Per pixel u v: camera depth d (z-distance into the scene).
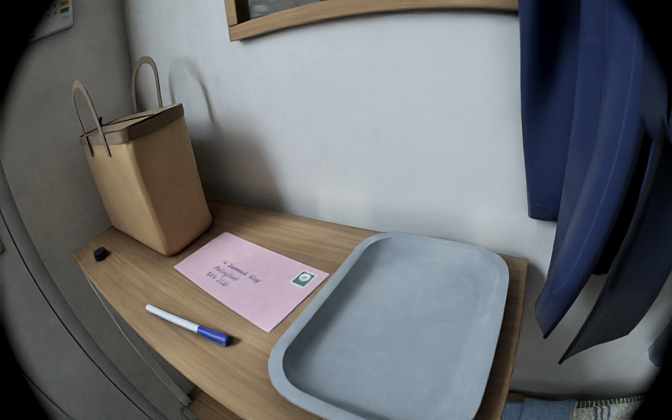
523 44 0.233
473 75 0.314
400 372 0.260
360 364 0.275
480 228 0.402
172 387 0.752
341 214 0.513
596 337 0.237
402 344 0.288
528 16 0.209
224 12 0.424
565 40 0.228
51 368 0.497
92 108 0.362
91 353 0.626
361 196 0.476
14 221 0.426
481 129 0.340
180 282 0.412
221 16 0.430
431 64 0.332
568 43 0.228
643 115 0.135
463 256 0.370
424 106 0.363
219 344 0.312
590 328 0.223
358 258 0.385
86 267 0.466
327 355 0.288
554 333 0.410
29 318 0.458
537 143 0.298
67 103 0.490
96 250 0.489
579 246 0.226
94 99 0.553
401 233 0.417
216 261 0.447
